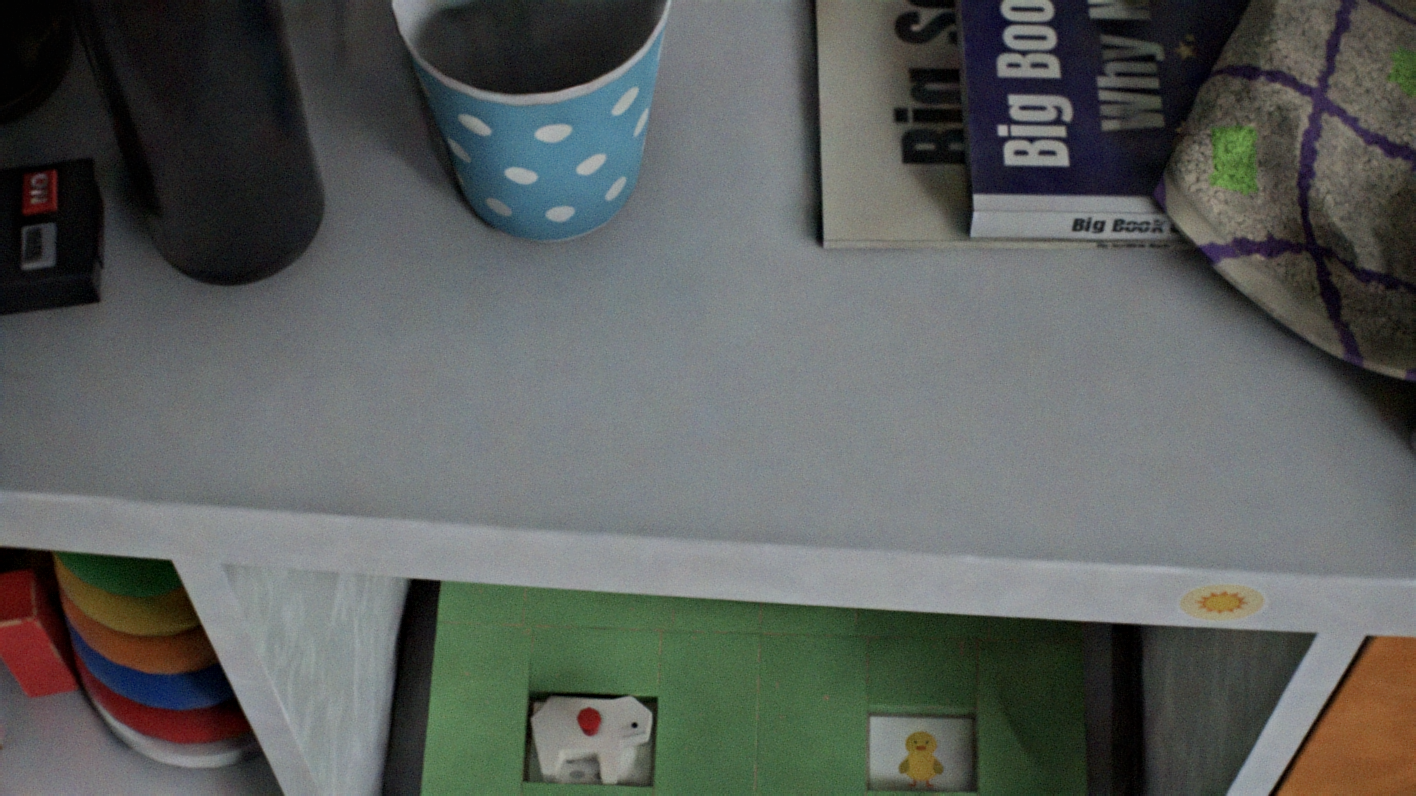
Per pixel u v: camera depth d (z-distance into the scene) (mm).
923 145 720
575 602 1035
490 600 1036
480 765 997
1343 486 665
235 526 671
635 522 661
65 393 683
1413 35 702
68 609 957
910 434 674
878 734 1011
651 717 1006
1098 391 681
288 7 755
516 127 640
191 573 708
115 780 1018
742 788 991
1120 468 668
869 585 673
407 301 698
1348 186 677
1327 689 723
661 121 730
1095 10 730
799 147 725
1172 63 719
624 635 1027
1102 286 699
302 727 836
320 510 663
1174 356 687
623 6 688
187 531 677
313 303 698
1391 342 672
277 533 673
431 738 1003
